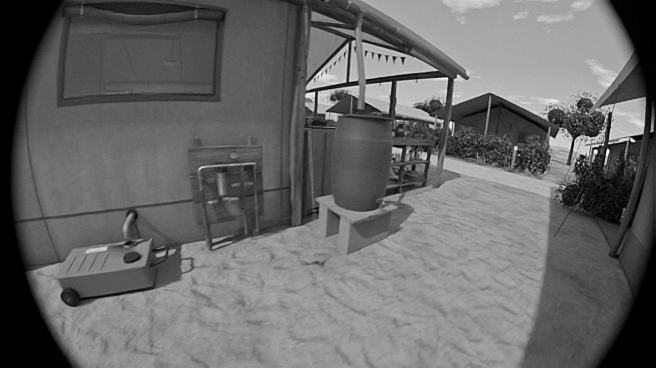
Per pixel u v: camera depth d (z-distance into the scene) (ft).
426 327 3.069
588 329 2.133
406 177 11.300
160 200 4.216
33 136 2.028
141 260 3.059
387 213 5.478
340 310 3.449
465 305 3.493
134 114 3.466
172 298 3.073
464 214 8.131
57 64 2.072
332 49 17.972
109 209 3.477
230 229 5.485
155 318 2.564
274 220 6.276
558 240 5.723
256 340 2.685
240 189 4.964
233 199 4.909
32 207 2.168
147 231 4.132
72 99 2.516
